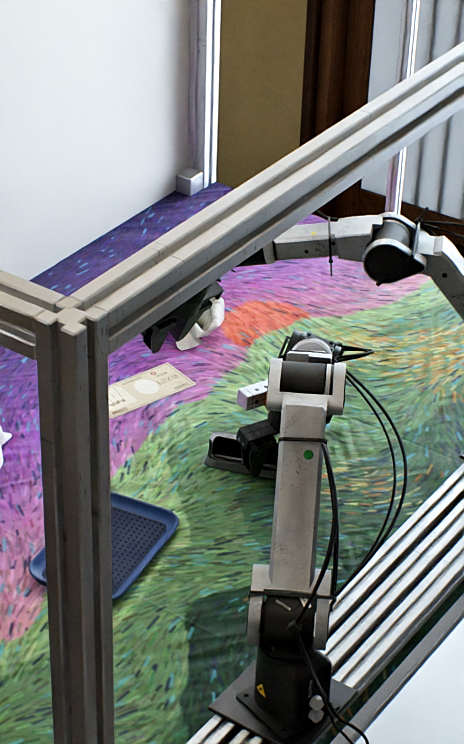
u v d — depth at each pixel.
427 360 2.669
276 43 3.728
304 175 1.449
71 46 2.728
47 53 2.682
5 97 2.631
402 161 2.856
